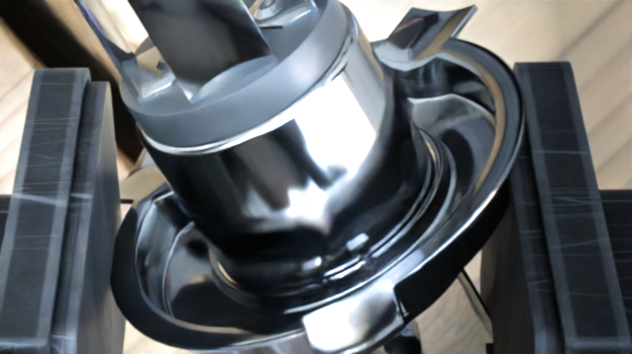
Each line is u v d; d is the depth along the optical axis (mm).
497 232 172
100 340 167
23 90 518
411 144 166
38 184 162
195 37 155
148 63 167
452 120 177
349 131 159
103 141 172
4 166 516
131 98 164
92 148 168
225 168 159
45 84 174
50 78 175
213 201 162
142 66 167
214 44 155
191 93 157
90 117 172
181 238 185
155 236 182
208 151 158
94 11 161
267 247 163
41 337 147
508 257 163
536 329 146
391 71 183
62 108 171
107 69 519
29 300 150
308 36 157
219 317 170
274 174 159
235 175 159
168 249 183
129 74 162
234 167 159
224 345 158
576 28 373
